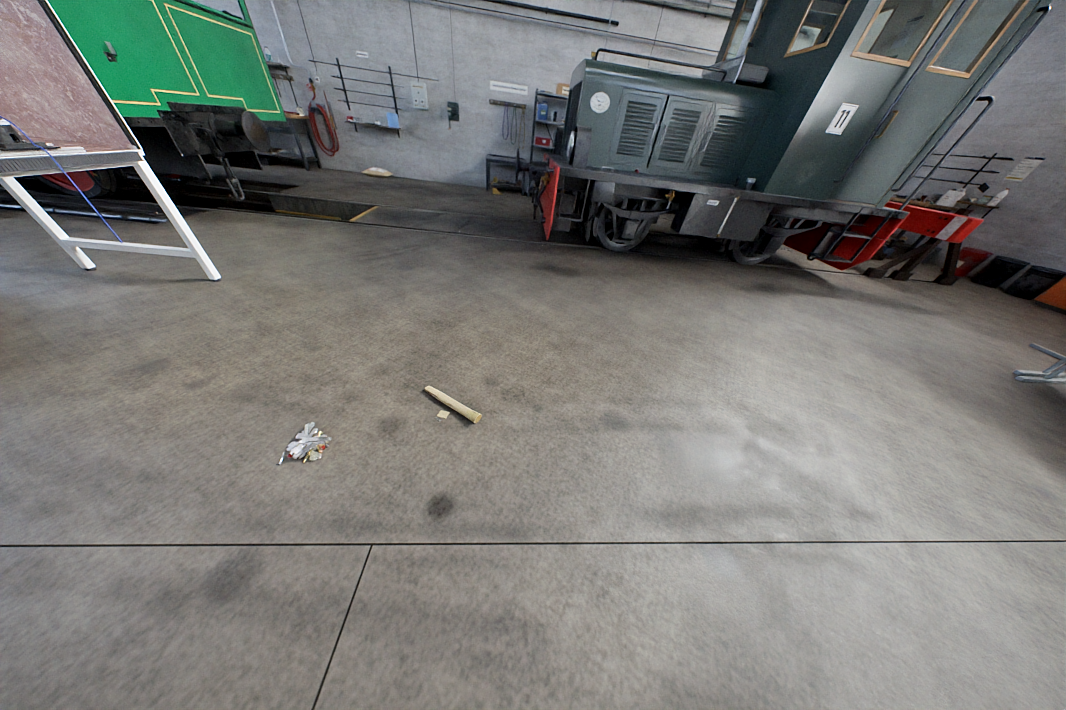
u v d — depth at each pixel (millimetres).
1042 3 2103
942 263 5069
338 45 4832
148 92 2555
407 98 5293
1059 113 4048
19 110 1475
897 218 3114
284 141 5637
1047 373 2312
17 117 1493
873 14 2108
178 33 2749
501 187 6290
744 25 4849
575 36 4862
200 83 2961
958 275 4685
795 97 2579
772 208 3261
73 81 1411
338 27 4702
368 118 5457
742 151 3040
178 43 2754
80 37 2147
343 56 4917
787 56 2677
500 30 4787
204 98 3007
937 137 2615
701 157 3062
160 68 2629
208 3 4493
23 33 1307
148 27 2529
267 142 3337
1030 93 4289
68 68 1382
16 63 1367
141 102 2512
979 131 4745
